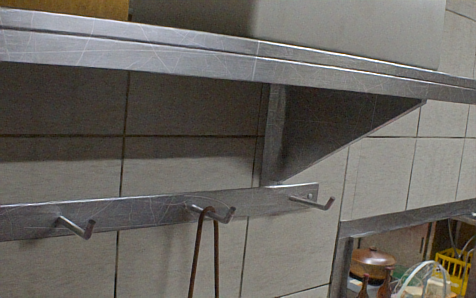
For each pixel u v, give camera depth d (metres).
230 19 0.401
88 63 0.306
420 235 4.914
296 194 0.817
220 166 0.720
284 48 0.403
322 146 0.703
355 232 0.937
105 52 0.312
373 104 0.641
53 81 0.554
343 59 0.448
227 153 0.724
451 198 1.158
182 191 0.688
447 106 1.078
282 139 0.758
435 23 0.540
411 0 0.506
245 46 0.379
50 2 0.316
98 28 0.306
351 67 0.456
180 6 0.450
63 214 0.582
